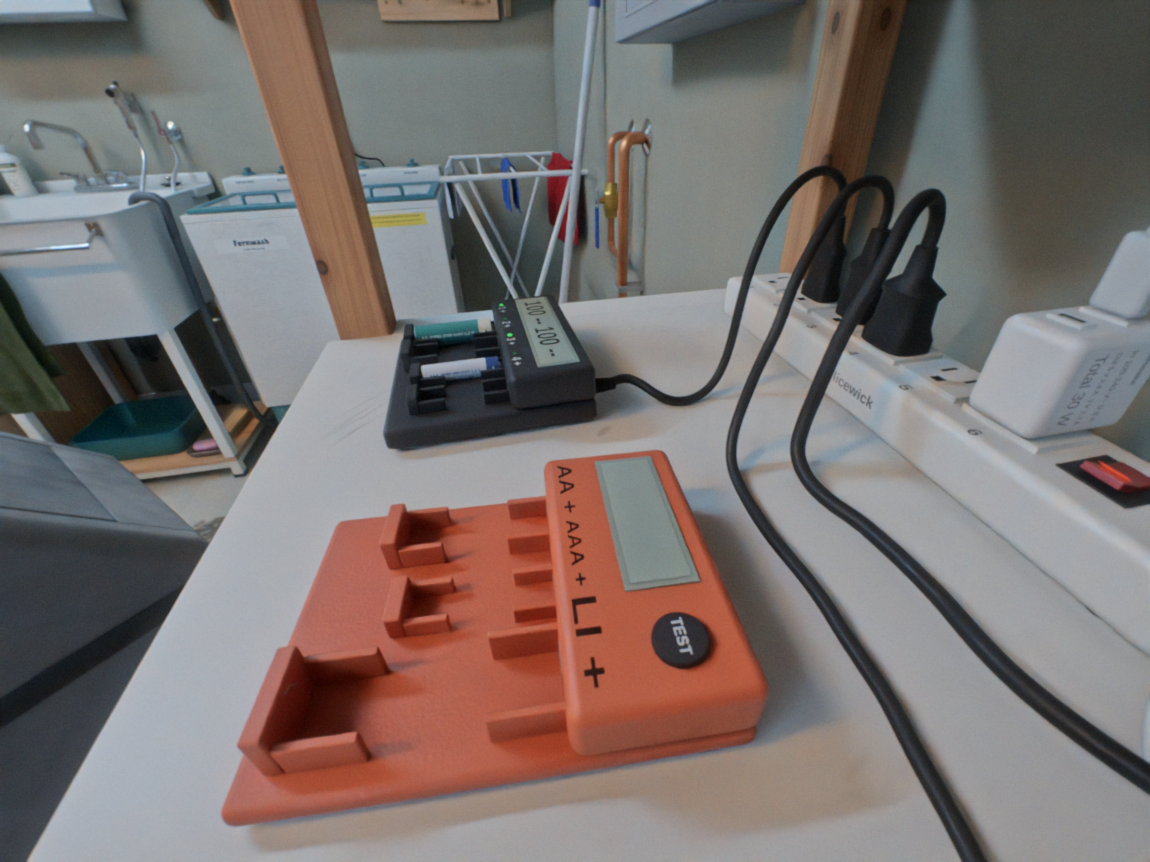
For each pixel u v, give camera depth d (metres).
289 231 1.445
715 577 0.141
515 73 1.717
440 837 0.116
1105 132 0.245
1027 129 0.281
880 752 0.128
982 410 0.196
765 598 0.169
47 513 0.472
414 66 1.649
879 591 0.170
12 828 0.482
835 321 0.286
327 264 0.339
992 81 0.296
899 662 0.149
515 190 1.535
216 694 0.145
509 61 1.695
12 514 0.438
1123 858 0.108
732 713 0.116
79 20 1.399
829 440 0.246
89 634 0.491
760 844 0.113
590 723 0.110
